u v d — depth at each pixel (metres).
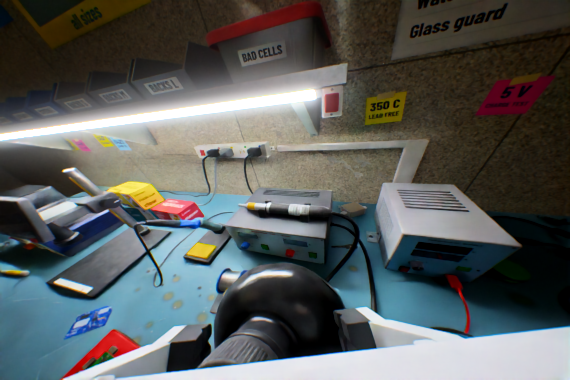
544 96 0.303
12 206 0.275
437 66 0.314
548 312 0.254
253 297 0.082
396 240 0.287
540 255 0.331
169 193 0.802
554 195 0.405
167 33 0.398
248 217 0.383
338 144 0.450
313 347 0.068
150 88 0.287
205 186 0.767
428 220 0.280
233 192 0.740
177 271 0.401
